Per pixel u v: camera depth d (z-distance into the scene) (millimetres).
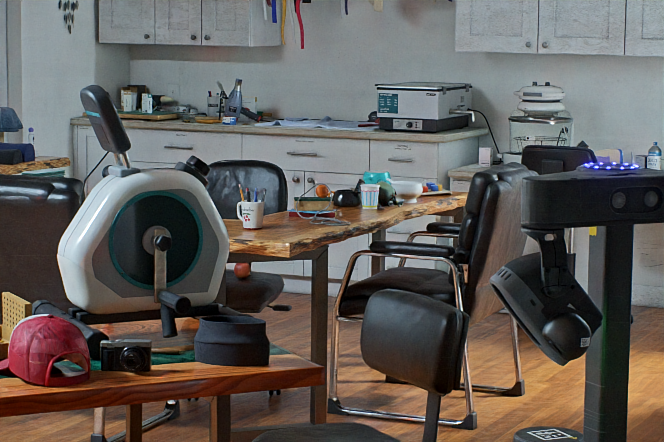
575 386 7041
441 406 6664
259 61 9768
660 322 8489
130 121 9420
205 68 9925
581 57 8949
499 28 8720
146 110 9537
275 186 7080
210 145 9247
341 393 6867
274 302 8931
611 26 8460
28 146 8680
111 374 3728
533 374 7261
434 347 4258
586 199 1717
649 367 7428
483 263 6290
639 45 8410
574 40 8549
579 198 1713
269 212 7081
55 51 9420
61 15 9450
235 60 9834
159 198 4052
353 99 9541
